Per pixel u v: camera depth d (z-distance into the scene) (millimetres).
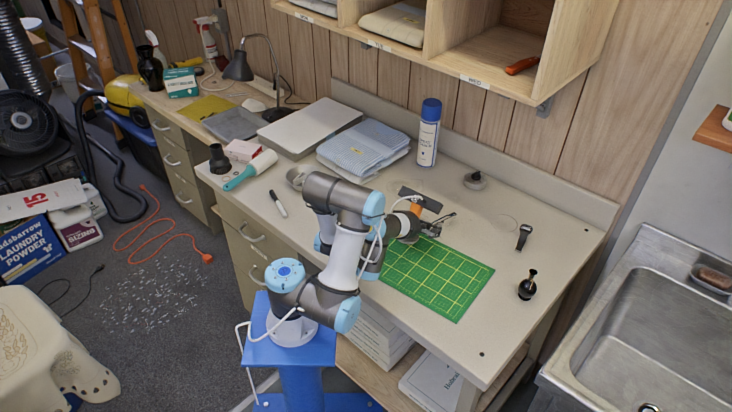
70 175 2654
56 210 2397
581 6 968
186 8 2541
